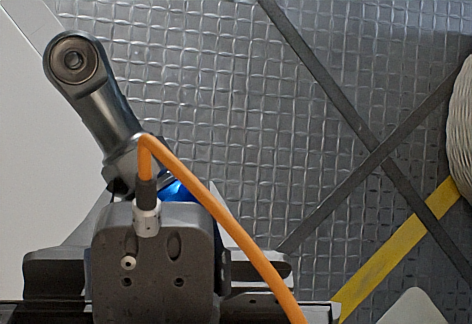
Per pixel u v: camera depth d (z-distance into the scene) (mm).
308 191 1777
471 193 1861
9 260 777
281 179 1755
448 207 1897
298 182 1768
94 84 505
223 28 1704
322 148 1786
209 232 361
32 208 783
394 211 1851
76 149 796
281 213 1756
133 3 1638
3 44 771
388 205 1845
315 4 1775
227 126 1711
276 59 1746
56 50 504
